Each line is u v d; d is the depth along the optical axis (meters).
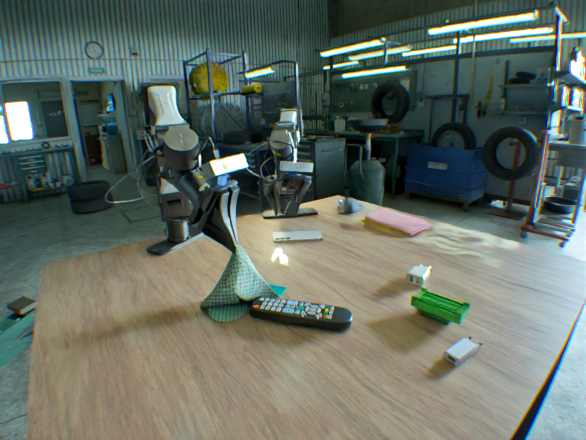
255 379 0.428
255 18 7.259
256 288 0.588
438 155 3.807
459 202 3.720
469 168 3.529
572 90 2.830
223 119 4.742
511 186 3.452
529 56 3.141
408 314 0.556
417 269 0.668
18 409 1.184
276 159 0.951
